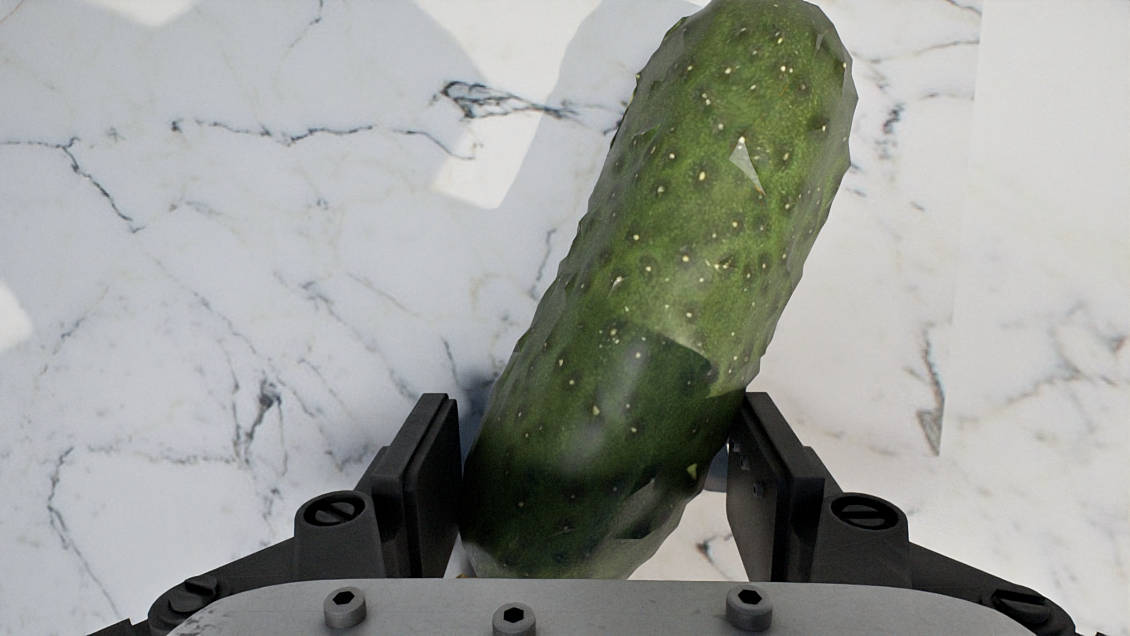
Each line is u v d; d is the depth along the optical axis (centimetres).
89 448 18.9
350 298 18.2
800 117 12.3
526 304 17.4
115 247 19.6
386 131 18.7
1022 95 16.0
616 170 13.8
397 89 18.8
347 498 11.0
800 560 10.4
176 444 18.5
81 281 19.7
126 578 18.2
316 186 18.8
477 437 14.2
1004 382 15.3
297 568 9.1
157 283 19.2
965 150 16.1
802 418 15.9
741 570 15.7
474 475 13.5
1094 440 14.8
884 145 16.4
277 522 17.7
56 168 20.3
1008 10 16.3
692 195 12.2
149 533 18.3
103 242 19.7
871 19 16.8
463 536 13.8
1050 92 15.9
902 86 16.5
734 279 12.2
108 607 18.2
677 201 12.3
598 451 12.0
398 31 19.0
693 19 13.6
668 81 13.2
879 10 16.8
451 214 18.0
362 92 18.9
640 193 12.7
